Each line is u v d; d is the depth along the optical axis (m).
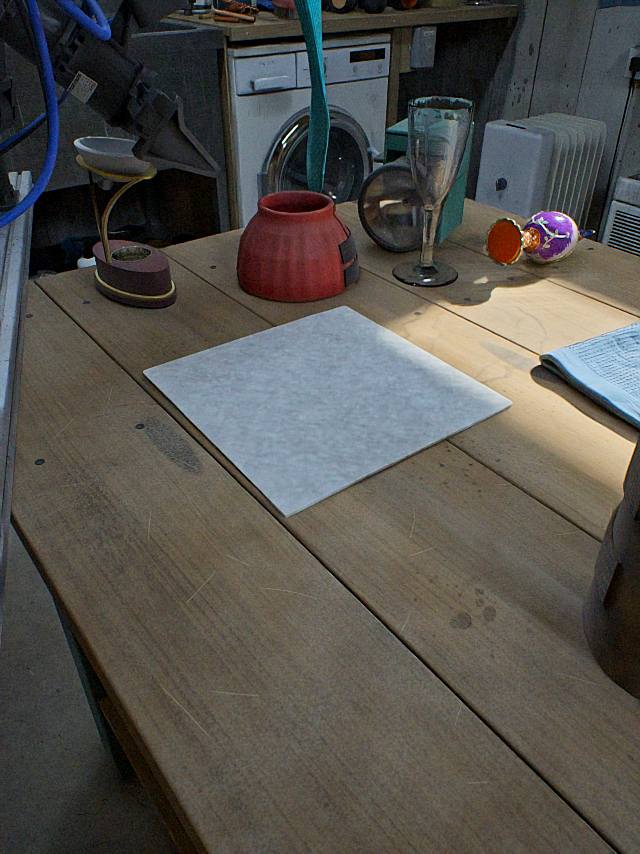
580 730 0.335
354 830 0.297
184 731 0.334
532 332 0.669
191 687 0.353
